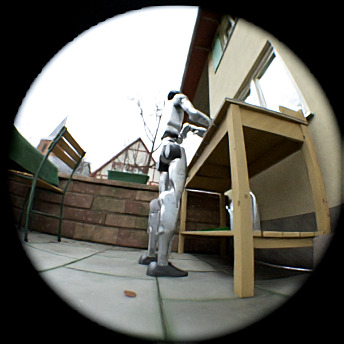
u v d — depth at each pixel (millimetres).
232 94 2186
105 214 1613
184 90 5155
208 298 417
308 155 722
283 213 1017
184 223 1587
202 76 4863
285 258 914
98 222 1565
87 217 1566
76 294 321
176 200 766
